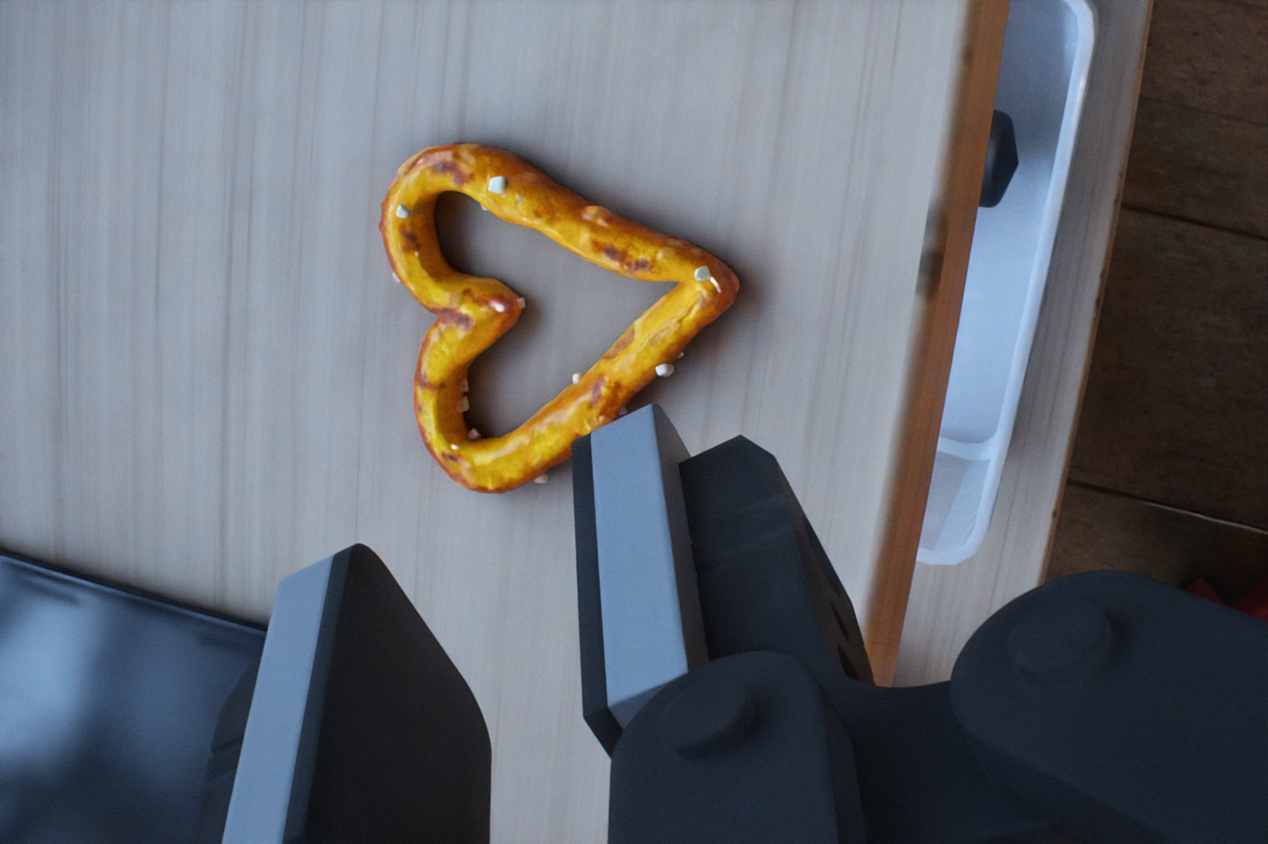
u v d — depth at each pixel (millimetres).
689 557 110
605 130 174
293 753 106
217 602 213
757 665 90
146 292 203
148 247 201
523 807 204
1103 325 942
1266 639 72
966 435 659
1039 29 601
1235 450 932
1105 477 967
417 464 195
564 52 173
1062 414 641
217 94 190
